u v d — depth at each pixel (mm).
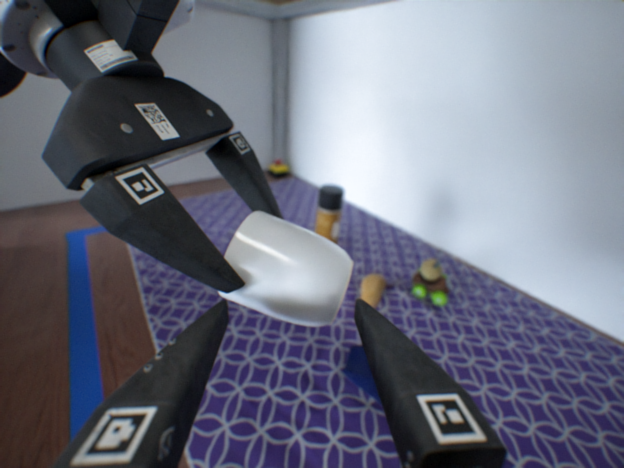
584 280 564
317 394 406
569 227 560
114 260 648
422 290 593
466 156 681
